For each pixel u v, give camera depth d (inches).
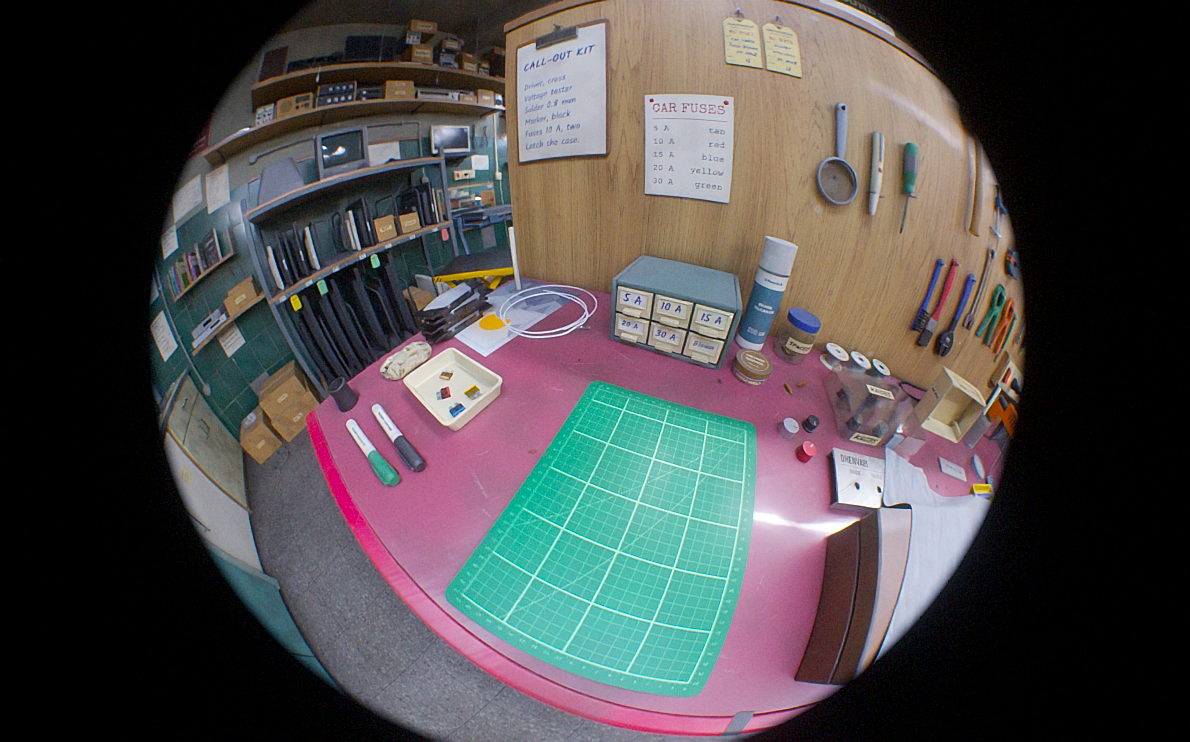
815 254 11.92
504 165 98.93
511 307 19.79
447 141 66.01
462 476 8.29
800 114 7.69
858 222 9.03
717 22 5.95
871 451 6.97
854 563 2.56
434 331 14.75
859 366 11.30
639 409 11.20
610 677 2.37
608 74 11.45
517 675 2.31
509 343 15.79
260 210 16.61
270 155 17.38
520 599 4.62
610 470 8.70
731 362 13.96
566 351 15.10
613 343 15.75
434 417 10.62
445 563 5.29
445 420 10.37
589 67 11.47
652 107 11.97
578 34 9.78
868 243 9.16
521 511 7.25
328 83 18.96
